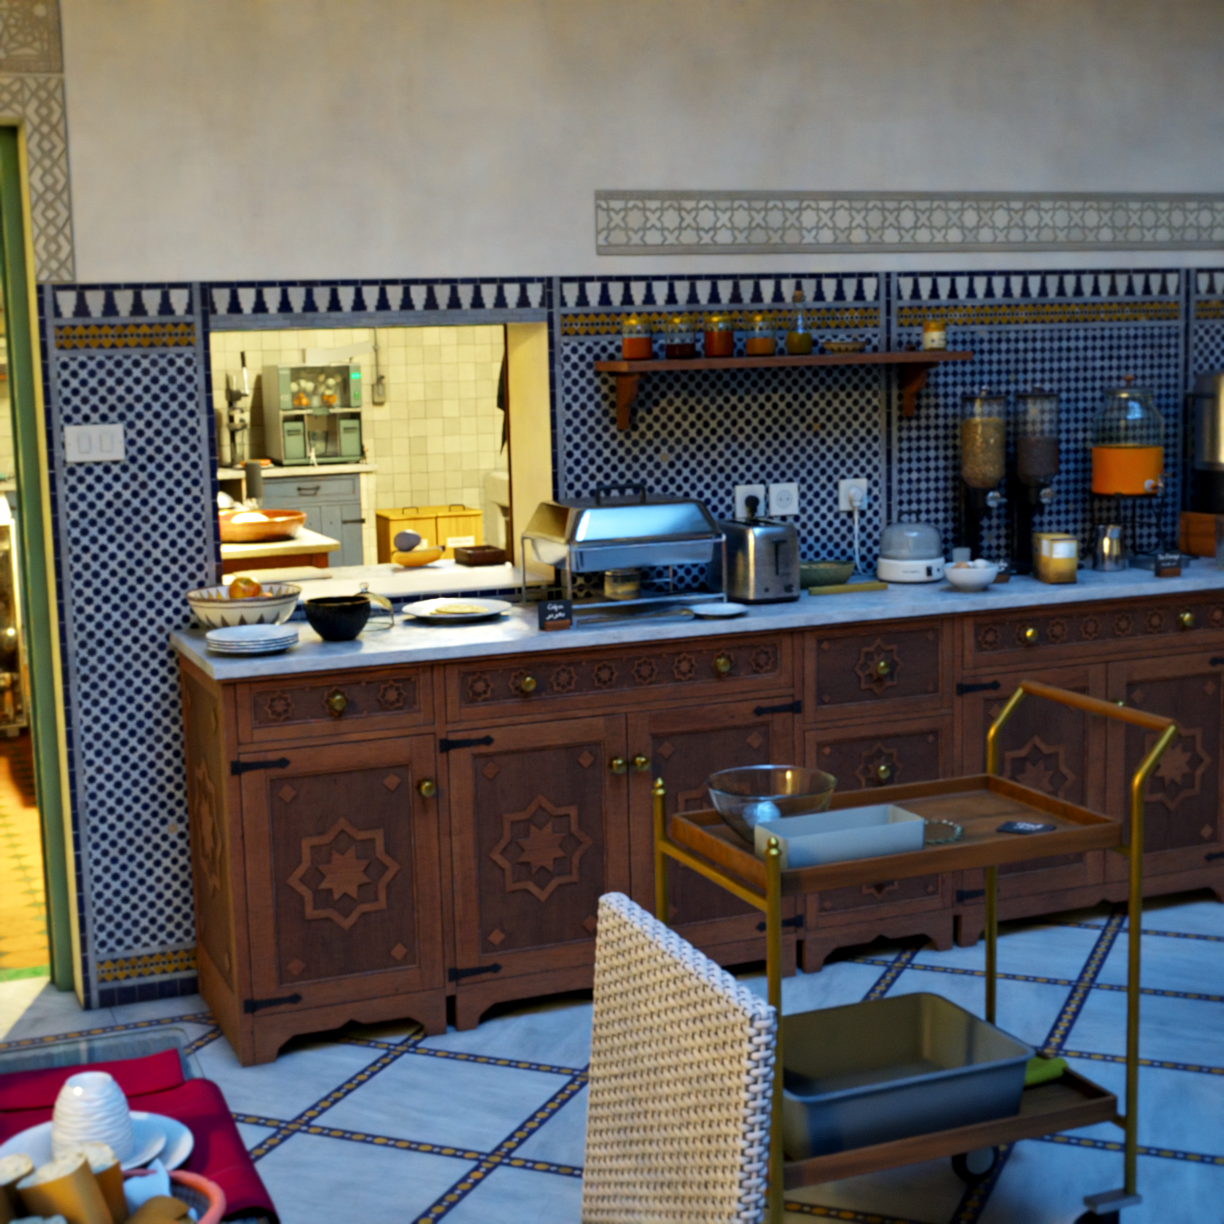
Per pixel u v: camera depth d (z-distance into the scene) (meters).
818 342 5.113
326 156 4.561
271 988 4.219
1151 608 4.999
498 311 4.767
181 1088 2.174
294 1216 3.501
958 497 5.292
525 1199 3.549
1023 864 4.947
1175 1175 3.578
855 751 4.715
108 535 4.478
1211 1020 4.356
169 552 4.536
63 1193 1.653
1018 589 4.894
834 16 5.014
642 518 4.551
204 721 4.332
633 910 2.351
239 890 4.164
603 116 4.810
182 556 4.549
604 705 4.436
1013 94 5.246
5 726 7.760
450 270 4.711
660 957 2.230
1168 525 5.622
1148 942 4.908
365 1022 4.313
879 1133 3.075
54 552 4.437
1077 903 5.020
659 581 4.922
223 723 4.104
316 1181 3.644
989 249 5.276
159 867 4.622
